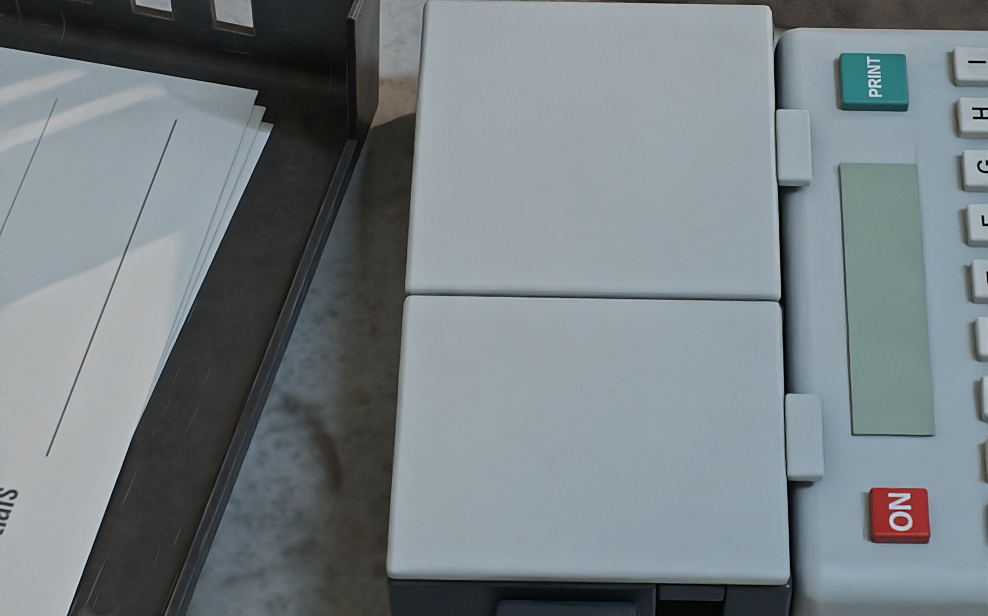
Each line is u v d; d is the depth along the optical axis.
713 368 0.694
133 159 0.782
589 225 0.720
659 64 0.753
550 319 0.702
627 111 0.743
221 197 0.775
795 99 0.755
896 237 0.726
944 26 1.810
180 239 0.765
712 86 0.748
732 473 0.676
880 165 0.740
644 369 0.694
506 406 0.687
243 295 0.756
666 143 0.737
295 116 0.794
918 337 0.707
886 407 0.694
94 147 0.784
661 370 0.694
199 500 0.718
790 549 0.678
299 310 0.752
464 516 0.668
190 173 0.779
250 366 0.743
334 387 0.744
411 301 0.705
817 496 0.680
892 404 0.695
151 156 0.782
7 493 0.716
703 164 0.733
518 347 0.697
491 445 0.680
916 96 0.755
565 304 0.705
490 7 0.764
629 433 0.683
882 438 0.690
